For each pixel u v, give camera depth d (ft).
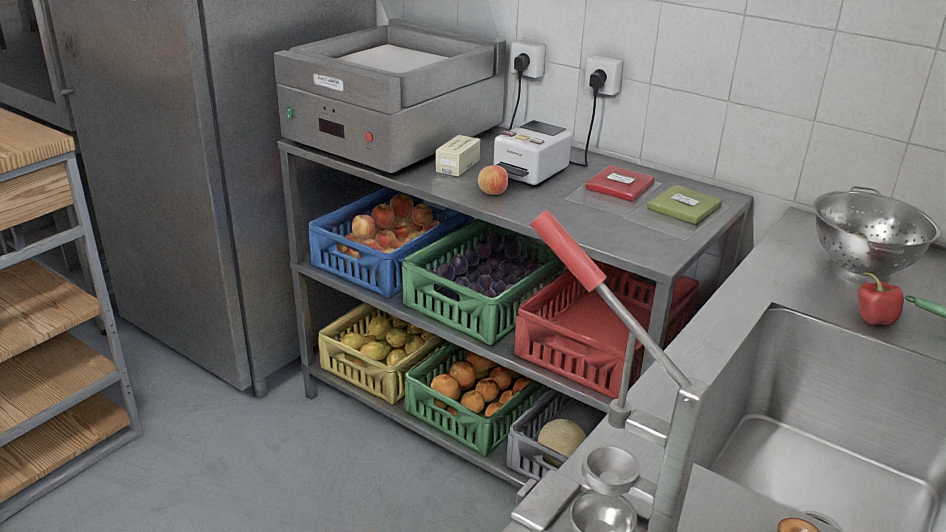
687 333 4.426
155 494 7.086
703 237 5.477
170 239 7.530
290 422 8.016
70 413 7.698
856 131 5.472
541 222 2.653
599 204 5.906
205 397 8.316
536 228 2.671
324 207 8.031
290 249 7.452
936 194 5.304
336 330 8.076
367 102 5.980
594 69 6.378
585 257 2.638
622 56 6.337
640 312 6.856
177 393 8.358
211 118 6.518
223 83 6.501
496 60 6.847
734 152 6.089
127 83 6.887
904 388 4.432
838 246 4.822
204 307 7.656
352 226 7.532
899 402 4.479
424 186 6.108
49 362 7.407
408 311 6.809
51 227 10.458
